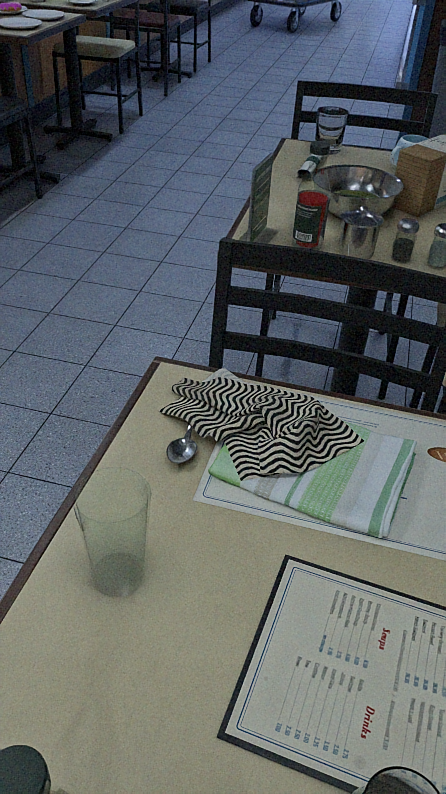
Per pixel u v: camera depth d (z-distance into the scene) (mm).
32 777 367
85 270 2792
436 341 1129
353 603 699
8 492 1805
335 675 636
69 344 2364
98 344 2372
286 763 572
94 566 726
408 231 1275
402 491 824
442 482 849
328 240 1390
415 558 753
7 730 586
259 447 835
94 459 856
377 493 800
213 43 6435
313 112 2085
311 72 5684
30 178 3559
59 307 2555
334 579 722
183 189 3529
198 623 677
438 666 648
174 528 772
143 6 4586
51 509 1764
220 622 679
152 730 592
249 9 8049
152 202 3378
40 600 690
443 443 907
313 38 6832
